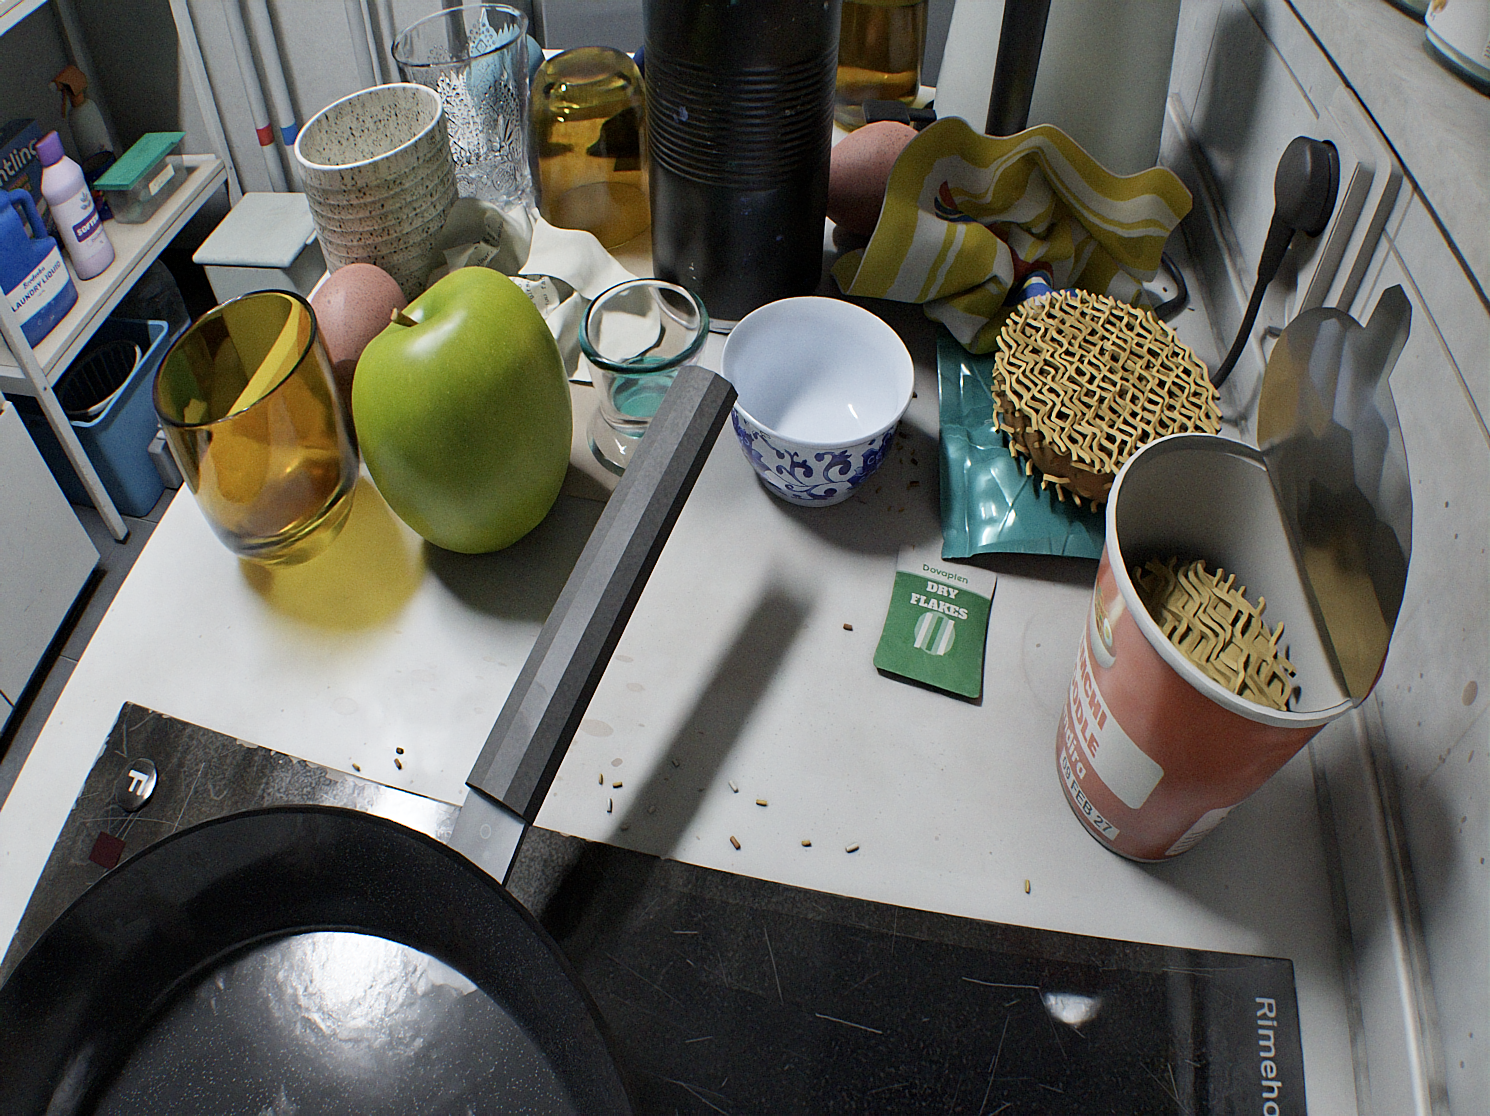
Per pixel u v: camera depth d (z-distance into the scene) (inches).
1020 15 15.11
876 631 14.15
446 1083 9.75
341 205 16.06
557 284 18.46
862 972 10.90
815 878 11.83
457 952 10.47
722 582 14.64
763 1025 10.51
